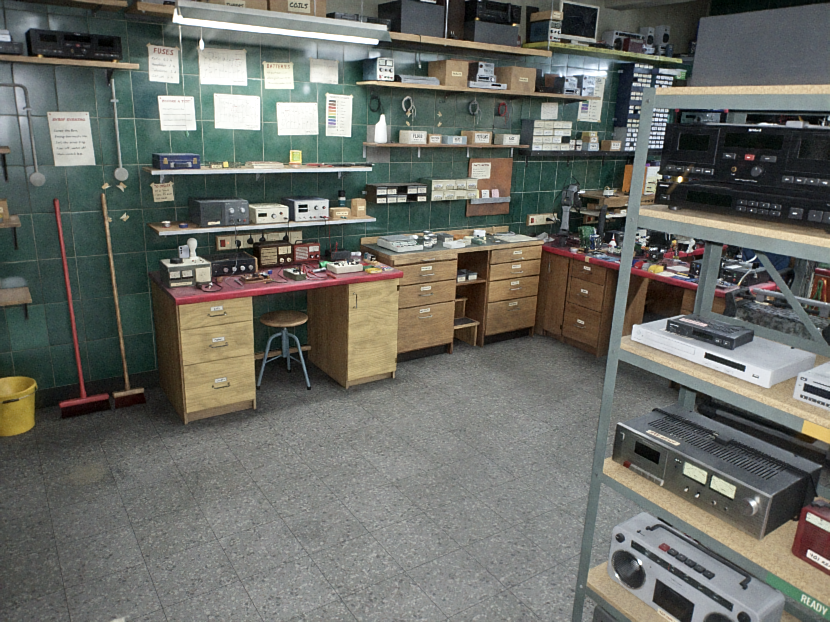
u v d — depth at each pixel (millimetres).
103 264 3913
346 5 4329
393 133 4790
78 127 3644
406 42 4550
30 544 2716
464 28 4658
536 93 5081
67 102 3585
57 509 2958
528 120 5370
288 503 3072
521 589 2566
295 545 2776
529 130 5375
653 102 1481
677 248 4975
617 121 6029
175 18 3307
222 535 2823
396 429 3838
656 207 1581
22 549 2684
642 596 1796
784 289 1677
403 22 4249
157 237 4047
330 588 2532
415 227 5127
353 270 4244
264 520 2938
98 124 3700
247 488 3181
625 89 5909
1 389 3715
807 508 1387
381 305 4331
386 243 4719
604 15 5652
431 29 4384
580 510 3105
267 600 2457
